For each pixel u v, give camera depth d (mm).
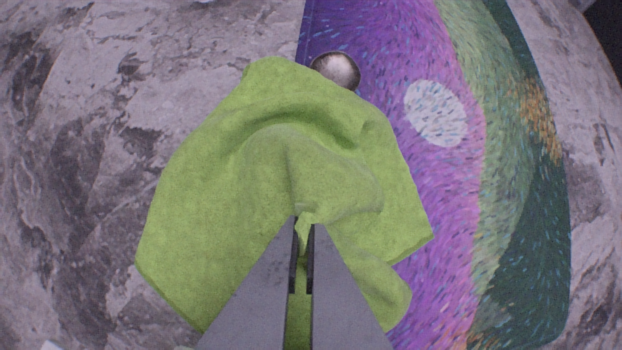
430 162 191
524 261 178
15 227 136
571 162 222
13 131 157
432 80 213
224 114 167
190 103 185
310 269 94
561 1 387
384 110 198
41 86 174
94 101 177
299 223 107
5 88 167
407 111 200
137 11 208
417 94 207
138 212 160
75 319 129
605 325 169
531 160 207
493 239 180
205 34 205
